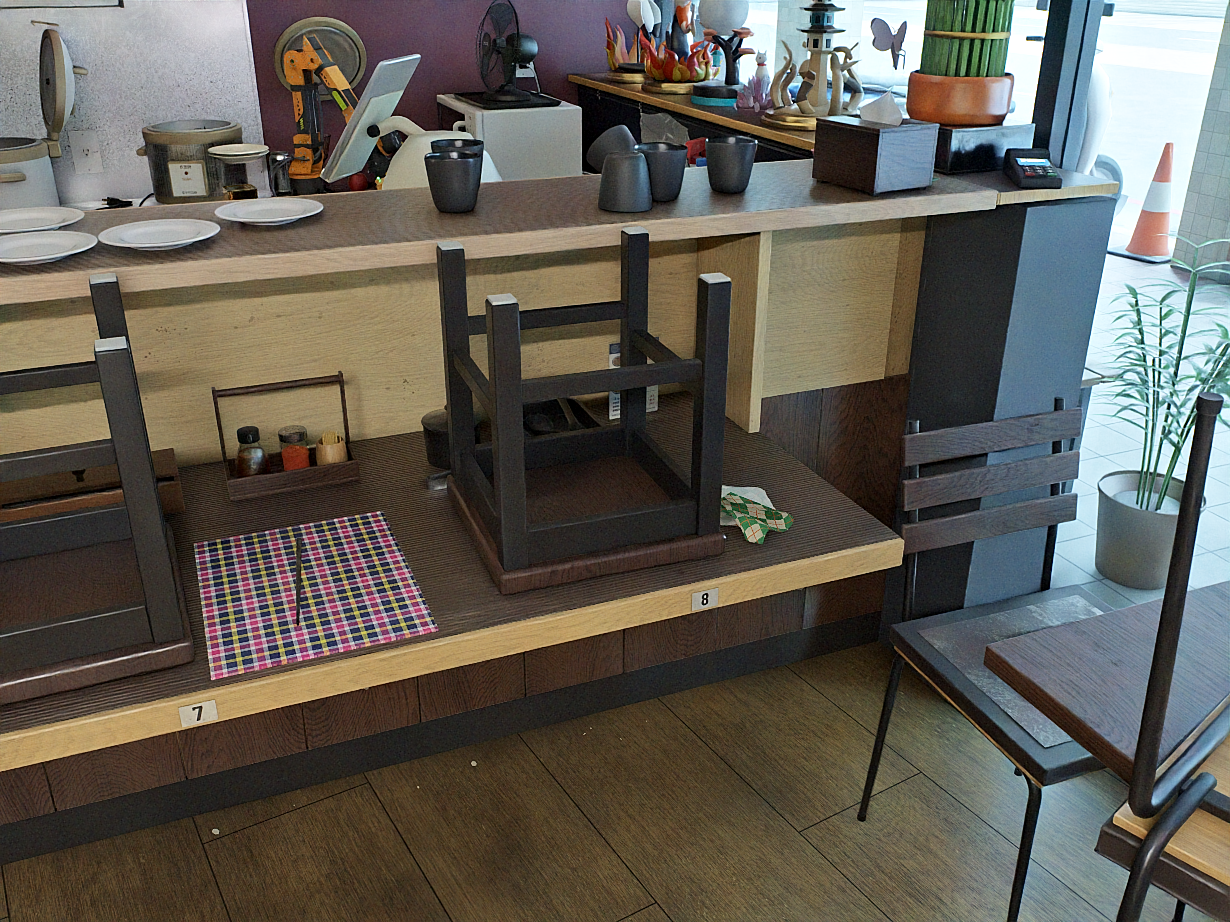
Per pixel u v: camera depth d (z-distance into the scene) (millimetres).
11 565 1455
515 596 1454
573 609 1426
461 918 1870
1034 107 2181
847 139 1878
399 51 3507
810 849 2018
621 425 1766
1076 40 2091
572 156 3337
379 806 2114
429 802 2125
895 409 2362
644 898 1911
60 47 2867
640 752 2260
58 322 1658
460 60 3590
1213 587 1425
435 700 2195
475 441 1809
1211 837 960
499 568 1454
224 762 2064
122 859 1988
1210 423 784
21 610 1356
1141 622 1350
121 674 1278
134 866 1973
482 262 1878
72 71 2920
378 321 1848
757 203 1808
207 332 1747
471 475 1598
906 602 1886
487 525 1541
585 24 3701
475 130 3199
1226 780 1026
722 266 1941
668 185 1793
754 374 1904
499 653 1396
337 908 1889
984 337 2112
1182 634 1326
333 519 1642
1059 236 2009
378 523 1631
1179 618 859
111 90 3240
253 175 3482
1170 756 1057
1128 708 1196
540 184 1947
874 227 2159
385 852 2006
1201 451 795
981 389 2144
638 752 2260
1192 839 958
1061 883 1946
